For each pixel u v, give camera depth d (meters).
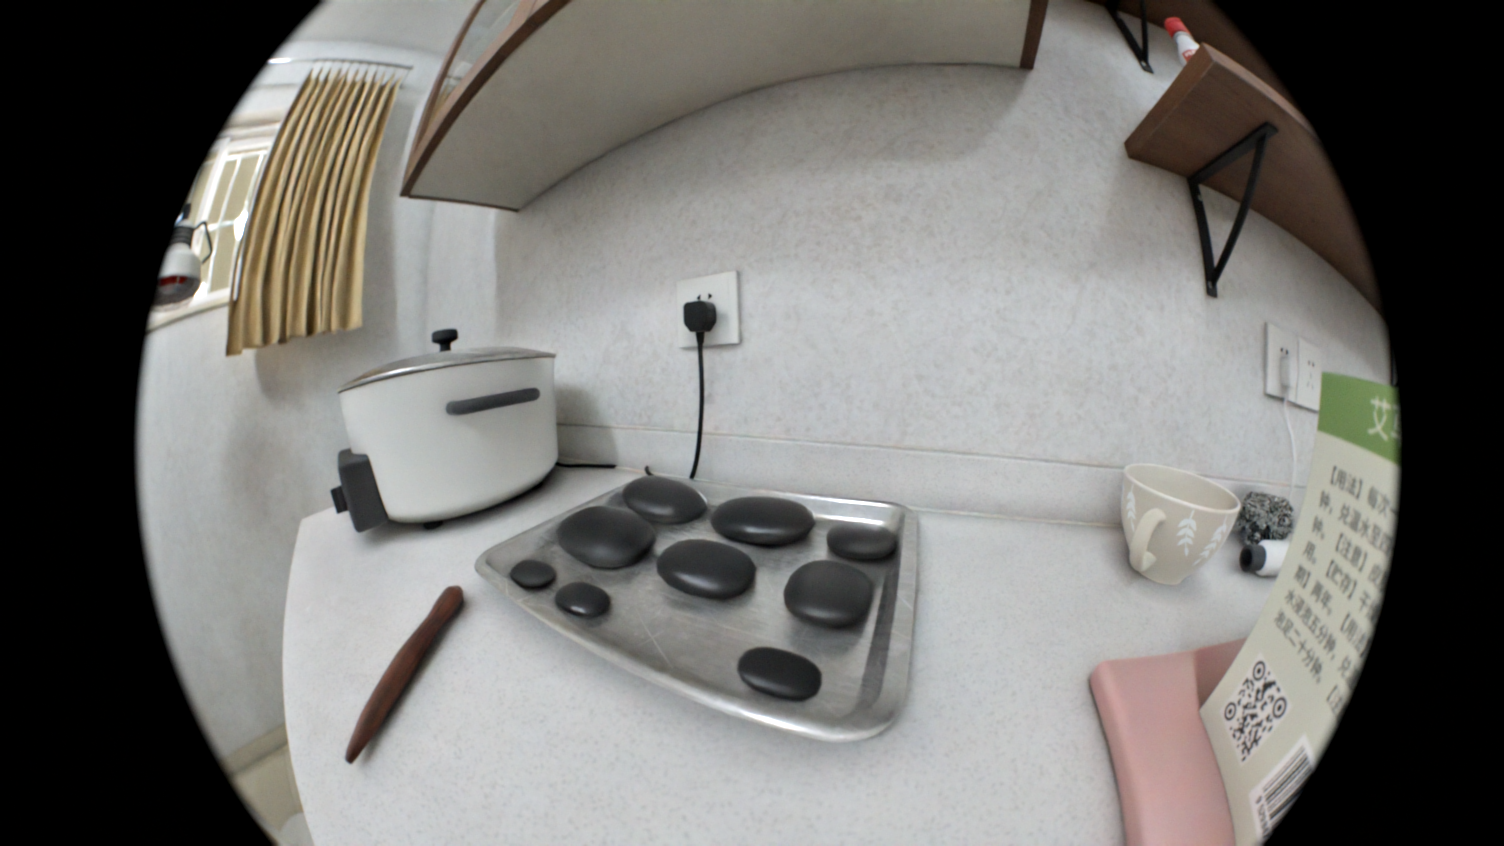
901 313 0.326
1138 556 0.151
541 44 0.152
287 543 0.392
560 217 0.481
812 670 0.150
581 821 0.073
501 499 0.336
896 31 0.180
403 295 0.760
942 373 0.324
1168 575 0.149
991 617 0.182
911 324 0.325
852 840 0.073
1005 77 0.192
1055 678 0.123
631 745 0.113
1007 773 0.084
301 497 0.464
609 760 0.104
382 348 0.728
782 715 0.115
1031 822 0.058
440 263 0.753
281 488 0.388
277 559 0.341
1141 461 0.245
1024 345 0.282
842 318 0.351
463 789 0.066
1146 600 0.149
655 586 0.228
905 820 0.077
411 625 0.148
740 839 0.076
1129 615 0.144
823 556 0.265
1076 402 0.270
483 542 0.274
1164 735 0.052
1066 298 0.251
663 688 0.148
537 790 0.080
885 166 0.288
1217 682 0.052
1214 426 0.187
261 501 0.306
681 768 0.105
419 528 0.283
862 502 0.318
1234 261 0.122
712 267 0.395
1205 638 0.091
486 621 0.174
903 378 0.341
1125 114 0.138
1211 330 0.169
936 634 0.177
